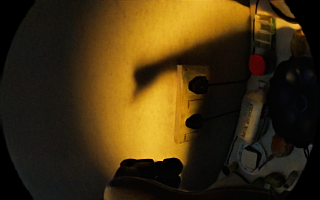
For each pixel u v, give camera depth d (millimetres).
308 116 246
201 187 739
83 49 283
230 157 641
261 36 387
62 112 313
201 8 344
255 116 392
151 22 317
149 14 307
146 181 58
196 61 403
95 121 358
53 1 200
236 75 489
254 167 454
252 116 405
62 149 345
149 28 321
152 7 301
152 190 53
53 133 319
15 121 251
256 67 363
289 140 276
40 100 276
